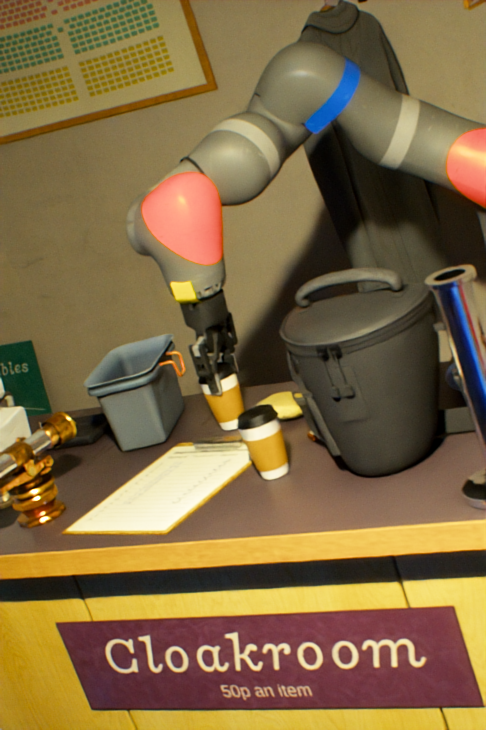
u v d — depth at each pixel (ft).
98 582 8.407
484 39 13.447
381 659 7.783
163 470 8.827
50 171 16.048
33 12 15.239
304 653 7.984
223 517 7.968
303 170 14.786
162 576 8.185
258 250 15.393
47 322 16.944
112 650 8.577
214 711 8.459
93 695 8.805
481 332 6.918
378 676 7.840
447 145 9.386
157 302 16.195
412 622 7.597
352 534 7.346
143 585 8.272
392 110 9.359
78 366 17.026
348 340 7.461
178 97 14.960
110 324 16.585
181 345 16.304
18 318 17.096
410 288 7.656
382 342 7.489
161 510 8.274
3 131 16.030
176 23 14.620
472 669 7.568
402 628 7.640
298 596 7.847
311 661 7.987
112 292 16.388
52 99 15.597
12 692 9.112
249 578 7.933
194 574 8.082
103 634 8.552
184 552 7.847
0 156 16.238
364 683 7.900
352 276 7.650
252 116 8.980
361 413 7.624
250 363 16.029
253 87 14.622
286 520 7.686
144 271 16.093
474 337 6.902
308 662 7.999
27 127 15.878
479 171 9.357
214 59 14.666
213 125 14.988
